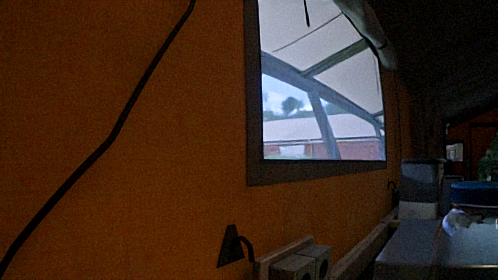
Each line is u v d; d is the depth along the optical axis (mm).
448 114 4799
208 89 380
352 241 861
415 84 2508
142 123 305
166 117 330
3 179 191
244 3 439
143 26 301
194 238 361
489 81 2979
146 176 309
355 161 862
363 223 960
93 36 253
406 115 2248
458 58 1959
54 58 223
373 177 1077
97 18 255
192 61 358
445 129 6288
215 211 389
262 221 471
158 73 320
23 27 194
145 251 305
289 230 541
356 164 873
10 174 196
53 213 226
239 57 430
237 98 425
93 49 255
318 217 642
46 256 218
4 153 192
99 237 262
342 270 548
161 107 325
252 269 449
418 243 551
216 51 391
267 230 482
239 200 427
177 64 341
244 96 438
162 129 326
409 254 490
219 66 396
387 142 1352
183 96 349
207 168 379
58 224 229
